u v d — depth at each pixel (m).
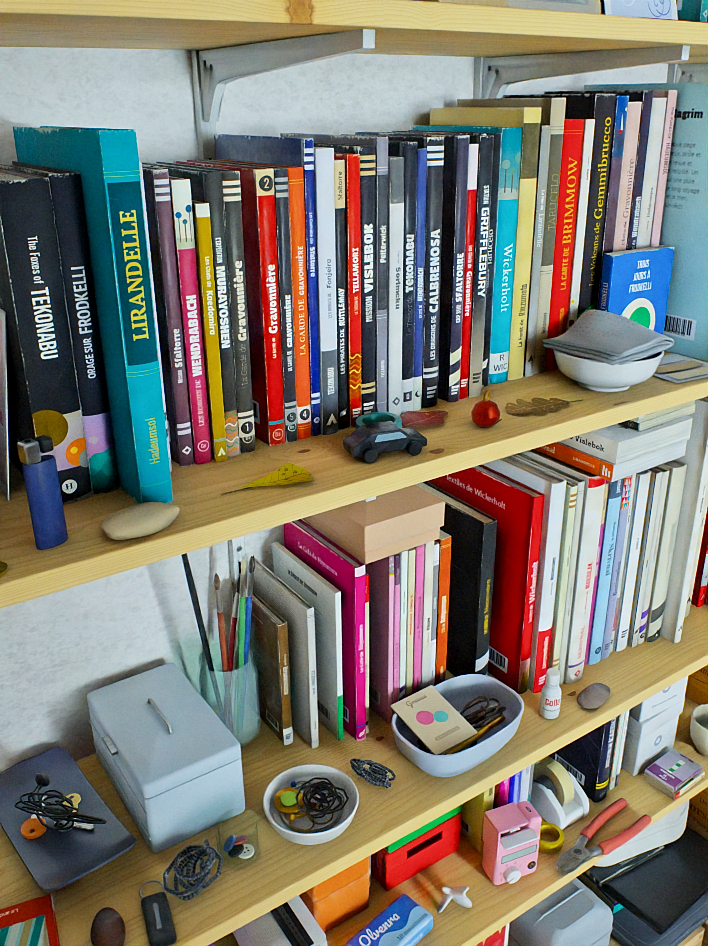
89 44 0.695
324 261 0.731
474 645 1.055
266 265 0.706
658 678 1.096
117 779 0.901
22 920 0.766
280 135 0.854
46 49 0.733
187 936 0.760
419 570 0.964
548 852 1.147
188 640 1.020
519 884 1.104
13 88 0.729
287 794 0.894
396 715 0.973
